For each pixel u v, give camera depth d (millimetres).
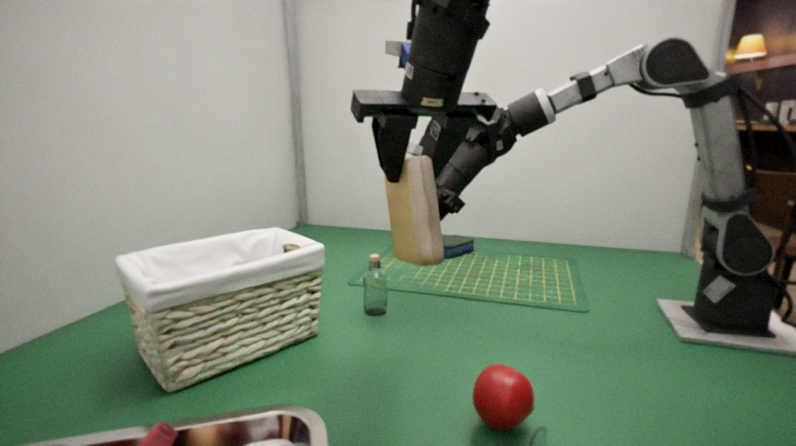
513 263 944
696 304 651
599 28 965
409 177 429
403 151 431
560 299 752
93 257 707
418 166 425
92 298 710
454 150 456
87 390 508
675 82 560
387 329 652
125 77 739
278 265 550
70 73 653
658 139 979
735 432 432
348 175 1250
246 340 547
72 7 649
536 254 1014
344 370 545
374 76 1156
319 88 1215
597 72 606
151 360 528
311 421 414
